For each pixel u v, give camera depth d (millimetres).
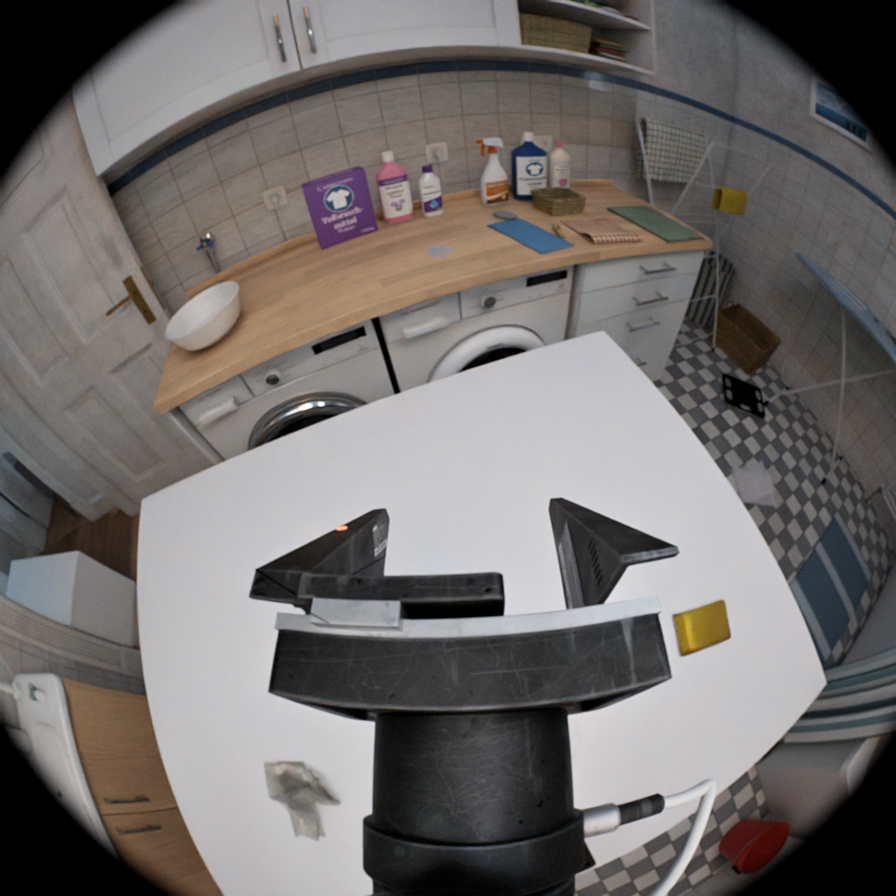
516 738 65
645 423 753
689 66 752
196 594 617
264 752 436
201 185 803
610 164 1266
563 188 1074
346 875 284
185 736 432
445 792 55
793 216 1087
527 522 659
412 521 682
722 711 398
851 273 880
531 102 954
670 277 1092
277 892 224
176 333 773
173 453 1415
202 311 843
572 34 543
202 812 326
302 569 96
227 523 710
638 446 722
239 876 232
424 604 84
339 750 448
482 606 85
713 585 537
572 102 971
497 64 786
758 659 432
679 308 1252
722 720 388
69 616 781
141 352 1006
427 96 857
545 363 878
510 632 79
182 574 644
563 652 73
